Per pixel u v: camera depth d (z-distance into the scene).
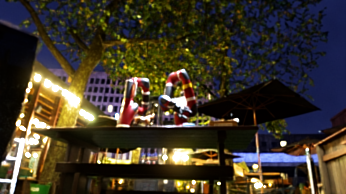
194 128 1.823
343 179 2.684
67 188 2.080
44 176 6.247
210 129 1.800
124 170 1.961
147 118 2.061
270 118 5.606
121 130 1.921
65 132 2.056
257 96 4.703
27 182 5.653
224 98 4.720
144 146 2.523
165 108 2.199
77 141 2.241
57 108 9.475
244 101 5.318
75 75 7.617
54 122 9.241
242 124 6.166
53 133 2.111
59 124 6.885
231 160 11.046
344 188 2.668
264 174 4.633
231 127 1.780
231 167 1.834
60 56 7.794
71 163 2.061
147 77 7.883
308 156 3.444
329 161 3.024
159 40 8.622
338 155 2.726
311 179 3.320
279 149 8.244
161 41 8.689
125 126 2.037
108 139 2.256
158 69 7.853
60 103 9.626
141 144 2.428
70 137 2.132
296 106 5.011
